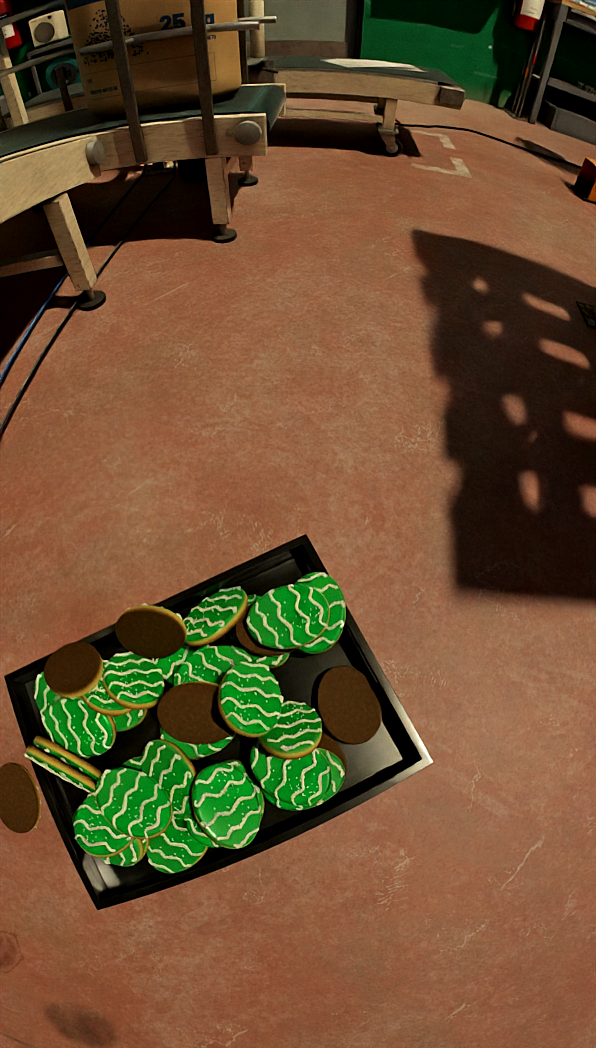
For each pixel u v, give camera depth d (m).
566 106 1.634
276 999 0.397
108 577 0.616
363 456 0.695
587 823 0.482
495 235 0.999
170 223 0.990
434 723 0.546
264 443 0.703
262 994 0.400
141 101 0.646
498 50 1.445
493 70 1.588
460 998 0.389
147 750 0.484
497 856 0.474
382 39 1.532
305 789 0.462
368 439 0.708
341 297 0.849
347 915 0.449
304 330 0.805
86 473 0.682
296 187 1.074
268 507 0.660
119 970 0.403
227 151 0.715
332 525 0.650
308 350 0.784
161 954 0.419
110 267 0.911
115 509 0.657
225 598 0.560
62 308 0.854
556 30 1.072
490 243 0.977
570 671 0.568
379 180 1.112
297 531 0.646
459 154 1.281
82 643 0.516
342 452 0.697
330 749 0.506
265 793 0.476
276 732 0.473
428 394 0.748
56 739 0.469
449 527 0.651
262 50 0.842
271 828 0.483
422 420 0.725
